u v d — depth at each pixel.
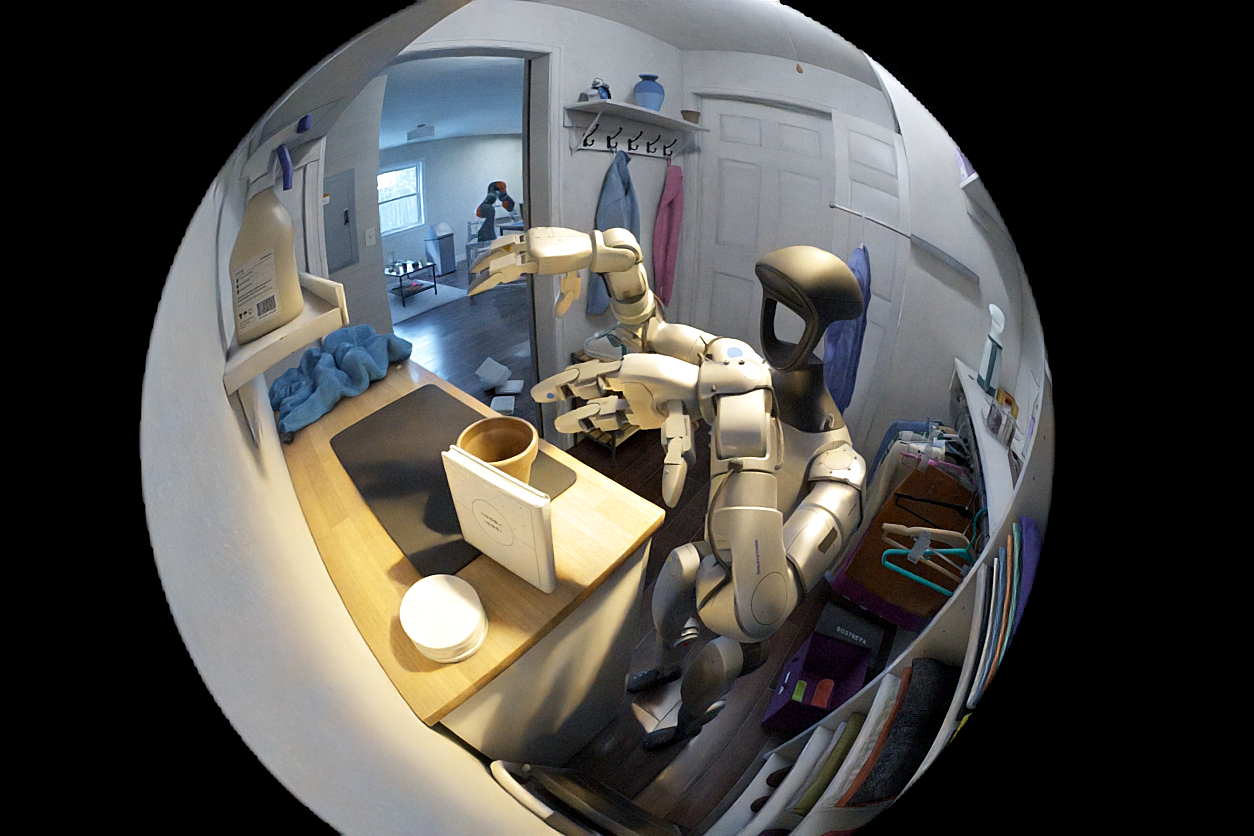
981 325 0.658
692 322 2.693
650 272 2.246
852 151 1.178
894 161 0.998
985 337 0.659
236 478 0.162
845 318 0.371
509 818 0.212
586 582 0.496
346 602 0.437
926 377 0.919
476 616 0.409
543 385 0.424
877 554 0.891
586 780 0.665
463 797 0.174
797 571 0.310
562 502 0.609
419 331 3.805
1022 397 0.508
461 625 0.397
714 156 1.982
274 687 0.066
